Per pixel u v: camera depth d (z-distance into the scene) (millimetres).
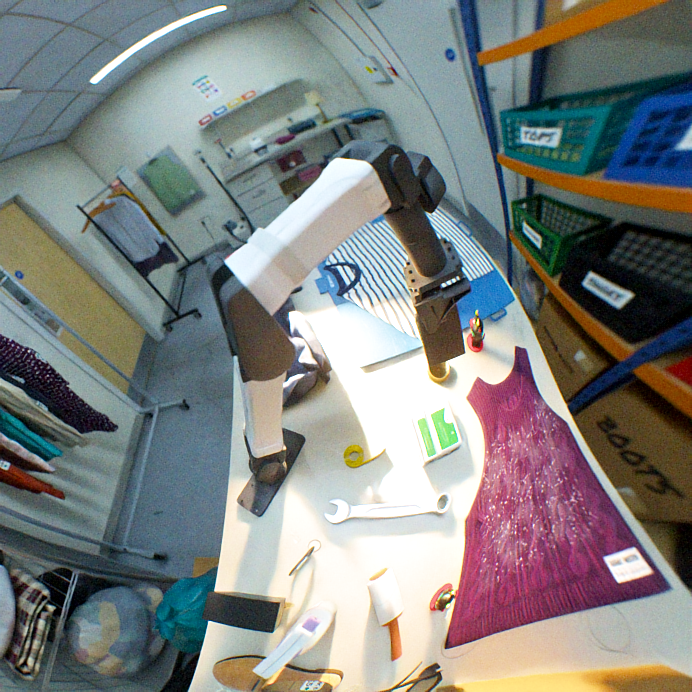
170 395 2301
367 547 302
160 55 1664
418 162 137
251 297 225
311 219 197
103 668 636
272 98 1819
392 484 336
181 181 2794
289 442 535
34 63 816
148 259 2792
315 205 194
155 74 1881
